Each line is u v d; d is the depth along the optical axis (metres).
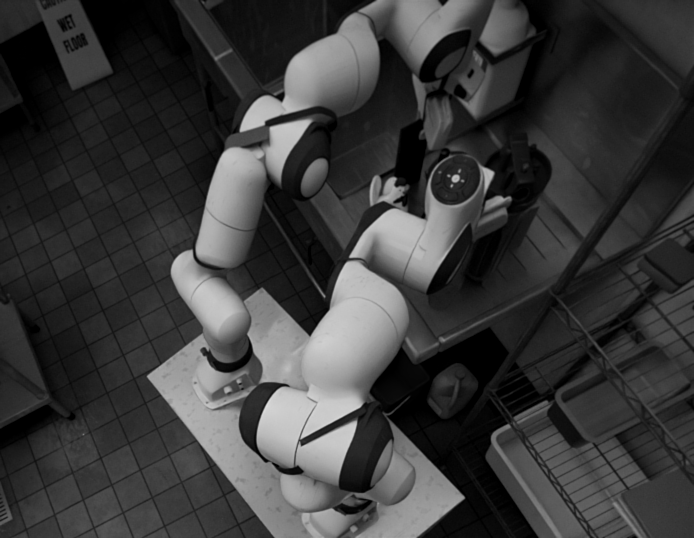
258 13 1.621
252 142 0.813
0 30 2.759
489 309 1.158
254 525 2.039
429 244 0.689
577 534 1.608
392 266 0.733
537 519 1.555
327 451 0.560
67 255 2.544
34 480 2.243
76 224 2.588
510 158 0.904
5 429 2.334
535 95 1.226
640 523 1.148
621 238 1.151
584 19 1.030
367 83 0.808
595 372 1.182
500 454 1.545
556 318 1.571
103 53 2.742
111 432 2.247
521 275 1.180
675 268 0.872
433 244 0.687
